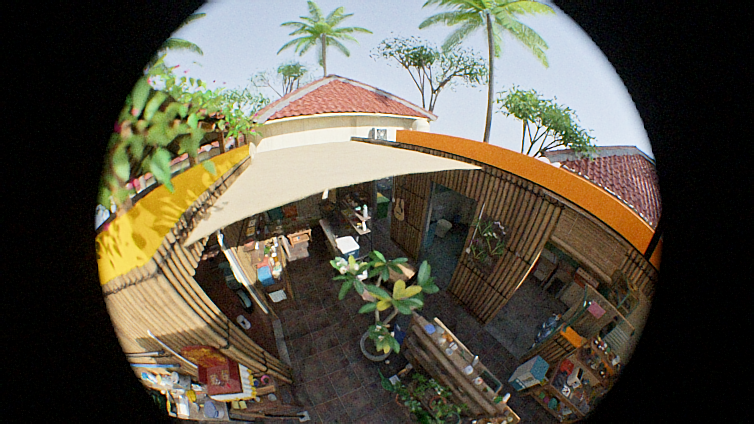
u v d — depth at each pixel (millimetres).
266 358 1385
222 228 1542
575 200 1035
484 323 2496
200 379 567
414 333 1520
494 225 2049
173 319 494
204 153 6209
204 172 1217
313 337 2472
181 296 564
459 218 5565
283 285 2478
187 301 603
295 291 3269
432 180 2900
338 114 4157
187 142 301
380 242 4774
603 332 903
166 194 578
